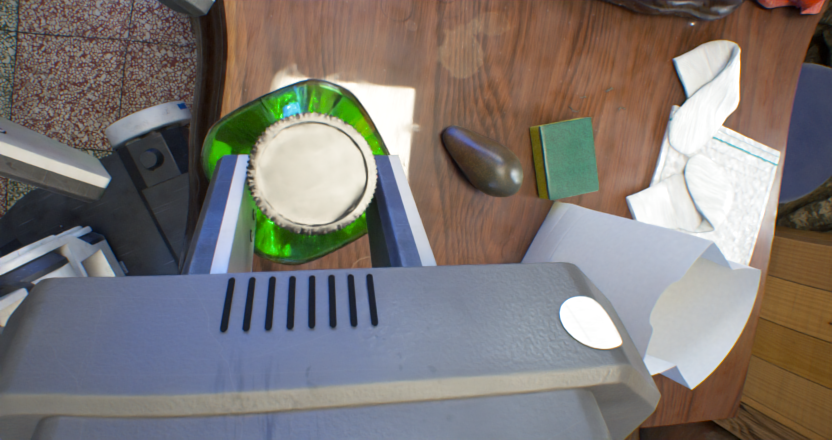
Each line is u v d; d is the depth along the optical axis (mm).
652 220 674
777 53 688
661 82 656
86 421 60
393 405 66
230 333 70
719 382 770
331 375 66
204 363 66
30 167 111
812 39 1309
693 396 763
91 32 1176
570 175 617
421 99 599
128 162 1068
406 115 599
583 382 70
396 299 77
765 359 1100
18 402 59
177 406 62
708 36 660
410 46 586
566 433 65
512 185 566
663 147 668
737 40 671
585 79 634
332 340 70
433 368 68
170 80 1234
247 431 62
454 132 586
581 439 64
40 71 1166
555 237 598
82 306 71
